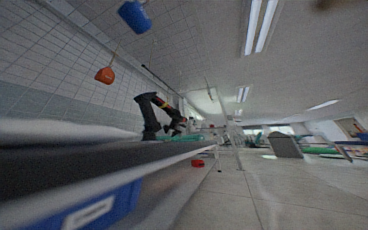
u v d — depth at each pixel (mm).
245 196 719
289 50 1556
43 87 707
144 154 252
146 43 1411
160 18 1123
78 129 243
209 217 530
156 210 370
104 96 1065
